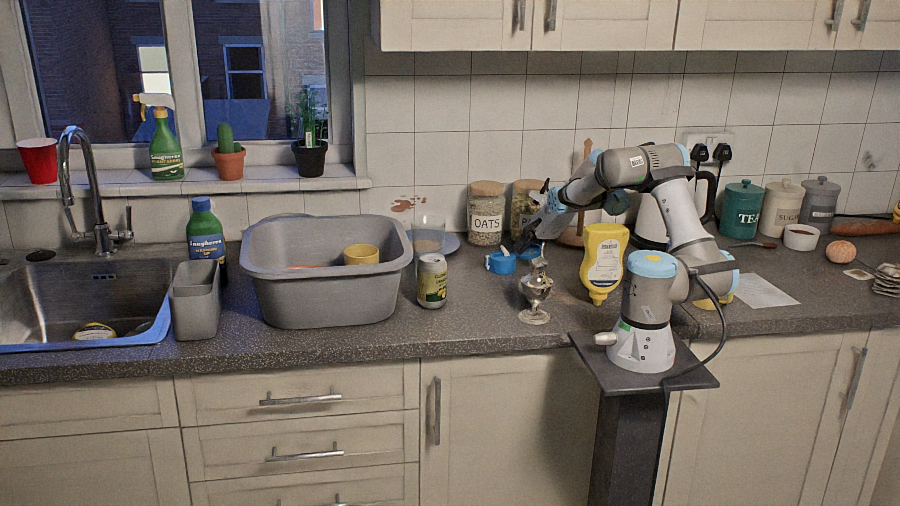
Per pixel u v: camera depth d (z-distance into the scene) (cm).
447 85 190.3
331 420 155.2
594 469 153.8
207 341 147.1
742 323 159.4
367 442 159.6
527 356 156.9
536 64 191.9
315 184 191.5
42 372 137.6
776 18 165.6
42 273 181.3
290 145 204.0
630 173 139.5
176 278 153.2
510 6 154.4
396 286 154.9
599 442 150.1
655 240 193.5
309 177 194.4
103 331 171.9
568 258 190.2
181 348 144.3
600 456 149.8
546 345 153.6
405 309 161.7
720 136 204.9
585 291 171.9
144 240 193.2
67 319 186.0
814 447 180.9
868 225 208.7
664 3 159.5
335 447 155.4
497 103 194.3
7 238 187.2
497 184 194.5
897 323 166.5
